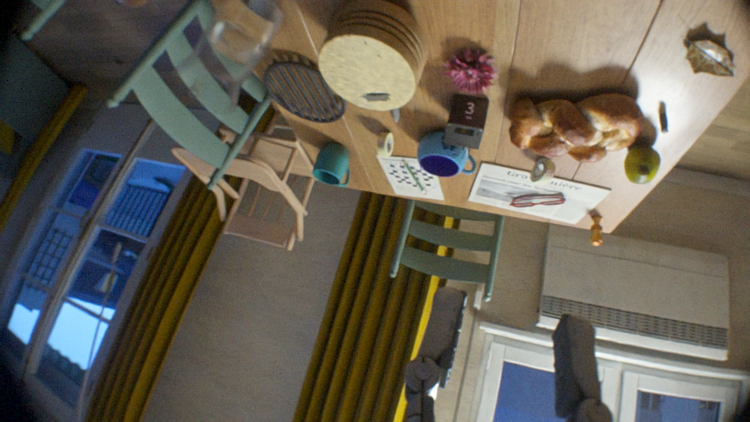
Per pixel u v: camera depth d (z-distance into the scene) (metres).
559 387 0.121
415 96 0.678
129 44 2.010
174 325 1.595
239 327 1.734
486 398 1.463
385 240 1.644
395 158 0.897
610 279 1.448
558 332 0.137
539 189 0.838
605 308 1.454
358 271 1.585
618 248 1.497
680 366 1.288
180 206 1.867
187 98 2.424
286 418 1.511
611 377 1.404
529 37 0.496
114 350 1.561
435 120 0.726
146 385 1.474
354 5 0.487
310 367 1.413
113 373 1.505
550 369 1.466
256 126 1.988
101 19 1.847
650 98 0.520
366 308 1.524
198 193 1.898
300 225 1.530
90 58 2.258
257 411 1.542
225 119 0.975
